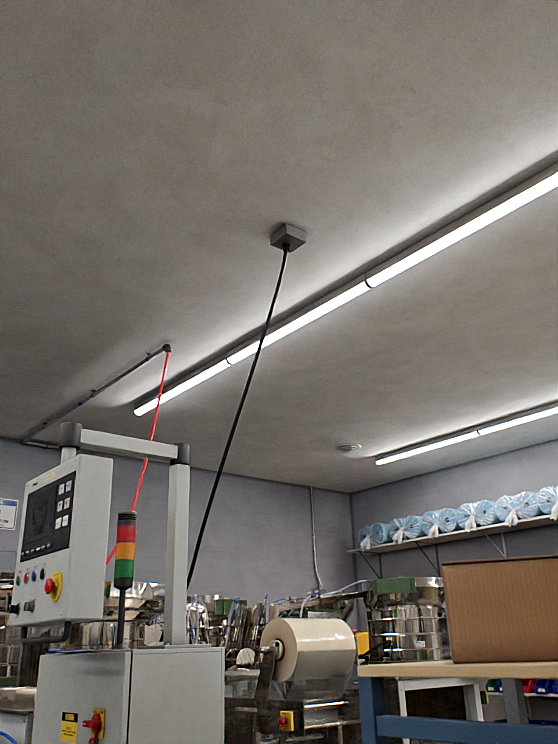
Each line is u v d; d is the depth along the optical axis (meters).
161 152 2.543
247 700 2.994
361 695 1.152
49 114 2.348
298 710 2.740
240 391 4.910
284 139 2.498
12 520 5.570
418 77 2.245
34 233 3.003
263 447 6.284
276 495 7.496
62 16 1.990
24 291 3.476
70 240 3.062
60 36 2.054
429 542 7.018
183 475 2.178
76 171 2.628
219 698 1.907
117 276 3.366
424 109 2.380
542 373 4.762
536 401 5.314
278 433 5.891
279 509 7.460
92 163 2.588
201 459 6.608
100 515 1.766
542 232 3.119
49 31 2.036
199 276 3.390
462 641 1.087
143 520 6.344
